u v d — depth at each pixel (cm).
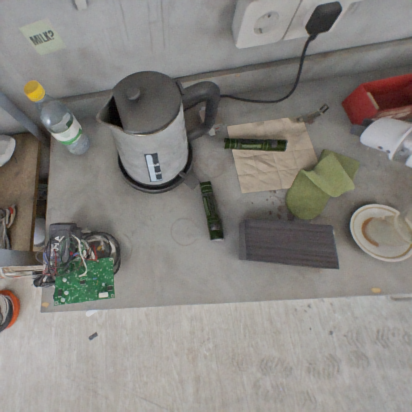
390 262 42.1
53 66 48.8
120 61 48.8
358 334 109.4
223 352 115.5
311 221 46.2
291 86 56.3
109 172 56.7
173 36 44.2
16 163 65.7
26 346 130.7
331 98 53.7
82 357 124.6
